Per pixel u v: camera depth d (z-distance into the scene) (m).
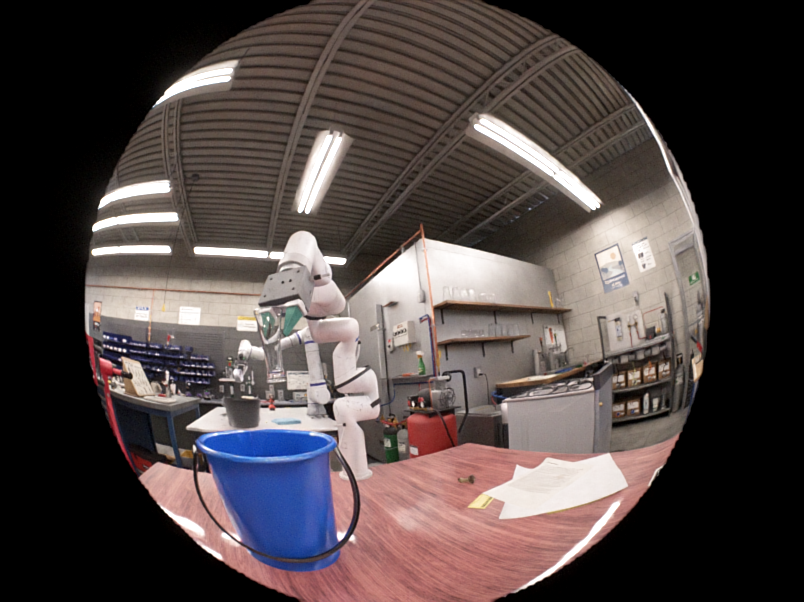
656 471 0.237
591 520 0.278
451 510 0.558
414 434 1.785
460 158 3.134
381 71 1.874
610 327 2.875
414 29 1.369
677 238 1.564
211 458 0.314
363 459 0.901
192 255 3.933
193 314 3.807
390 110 2.348
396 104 2.294
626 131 1.724
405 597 0.204
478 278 3.031
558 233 3.832
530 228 4.343
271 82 1.713
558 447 1.144
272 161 2.813
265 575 0.202
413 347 2.834
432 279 2.709
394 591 0.228
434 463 0.993
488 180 3.576
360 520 0.537
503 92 1.767
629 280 2.733
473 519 0.486
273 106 2.022
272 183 3.220
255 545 0.267
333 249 5.344
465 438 2.098
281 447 0.528
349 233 4.812
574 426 1.104
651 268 2.385
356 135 2.700
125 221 1.947
